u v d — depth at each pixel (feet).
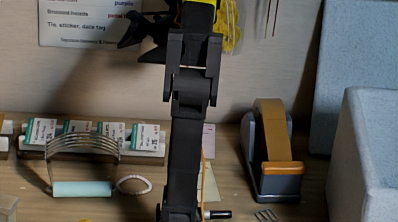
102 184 5.699
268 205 5.826
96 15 6.092
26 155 6.006
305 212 5.798
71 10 6.067
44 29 6.139
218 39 4.511
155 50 5.737
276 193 5.790
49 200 5.681
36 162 6.005
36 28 6.152
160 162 6.067
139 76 6.381
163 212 4.998
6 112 6.476
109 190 5.693
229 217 5.650
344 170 5.363
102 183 5.705
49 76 6.361
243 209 5.770
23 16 6.100
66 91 6.432
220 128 6.536
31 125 6.116
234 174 6.079
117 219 5.582
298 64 6.364
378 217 4.756
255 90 6.471
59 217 5.551
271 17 6.156
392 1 6.057
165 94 4.577
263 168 5.669
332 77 6.160
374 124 5.669
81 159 6.036
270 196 5.800
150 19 6.139
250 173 6.002
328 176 5.896
